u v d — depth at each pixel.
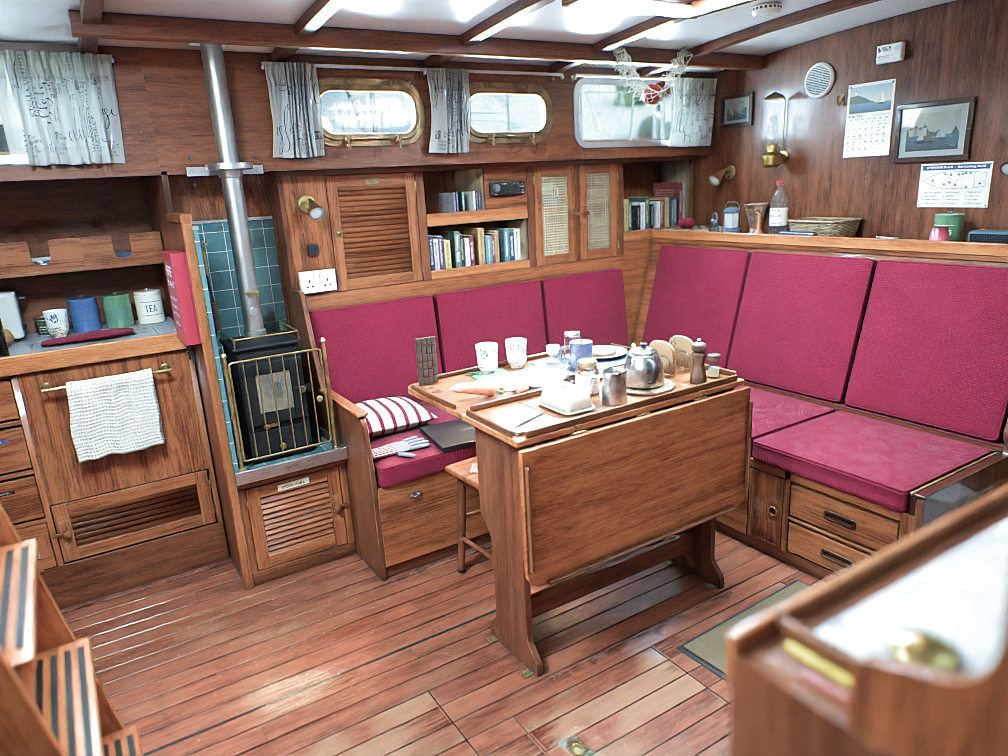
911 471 2.216
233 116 2.518
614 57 2.962
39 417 2.365
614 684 2.005
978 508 0.928
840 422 2.651
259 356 2.490
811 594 0.756
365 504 2.585
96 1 1.834
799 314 3.001
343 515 2.737
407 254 3.112
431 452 2.600
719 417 2.178
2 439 2.321
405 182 3.035
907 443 2.409
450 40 2.566
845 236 3.117
